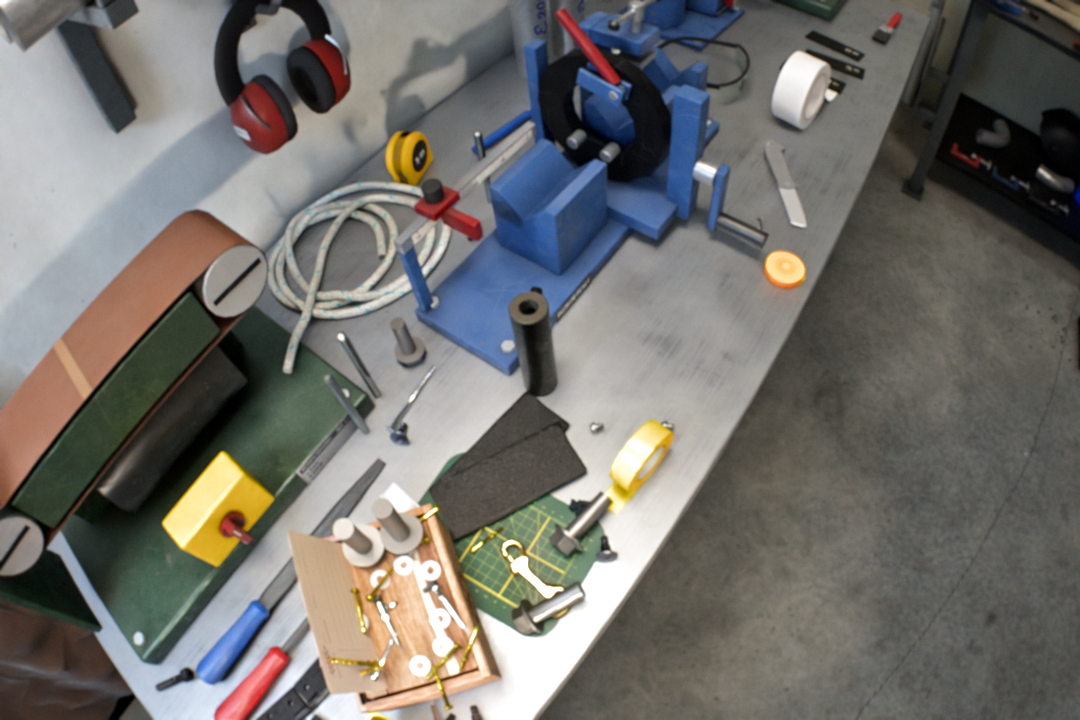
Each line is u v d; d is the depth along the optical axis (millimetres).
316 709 486
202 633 527
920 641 1210
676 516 572
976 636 1184
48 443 389
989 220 1928
